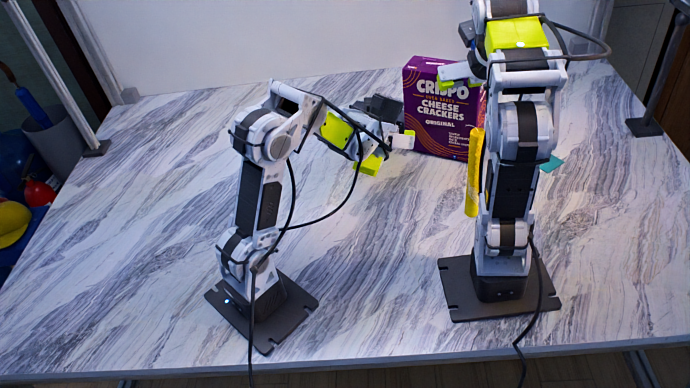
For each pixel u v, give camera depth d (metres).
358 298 0.827
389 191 1.008
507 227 0.691
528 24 0.606
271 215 0.723
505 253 0.707
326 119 0.722
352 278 0.859
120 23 1.277
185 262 0.936
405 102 1.005
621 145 1.019
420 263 0.863
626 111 1.100
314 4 1.244
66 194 1.140
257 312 0.786
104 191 1.130
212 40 1.314
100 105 2.006
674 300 0.746
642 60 1.472
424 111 0.995
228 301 0.845
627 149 1.008
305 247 0.925
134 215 1.054
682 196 0.896
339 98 1.290
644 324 0.724
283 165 0.702
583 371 1.380
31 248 1.019
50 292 0.922
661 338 0.711
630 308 0.747
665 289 0.762
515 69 0.544
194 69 1.376
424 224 0.929
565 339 0.725
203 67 1.372
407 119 1.034
